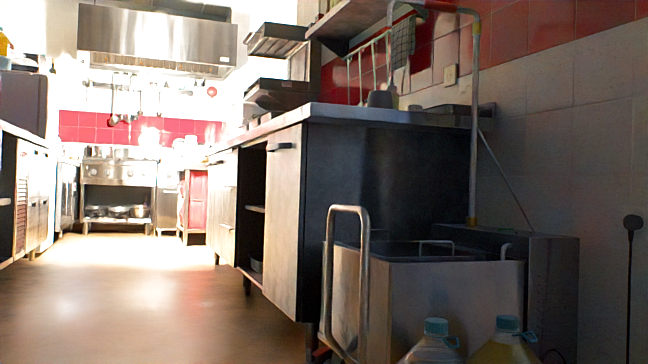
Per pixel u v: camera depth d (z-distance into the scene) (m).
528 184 1.725
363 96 3.024
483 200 1.946
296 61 4.016
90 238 5.620
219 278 3.464
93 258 4.175
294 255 1.827
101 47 5.701
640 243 1.336
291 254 1.862
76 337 2.058
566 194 1.572
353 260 1.461
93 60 6.383
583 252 1.505
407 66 2.538
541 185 1.670
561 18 1.616
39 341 1.992
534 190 1.699
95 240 5.446
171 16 5.946
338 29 3.022
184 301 2.752
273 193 2.138
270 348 1.999
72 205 5.581
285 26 3.651
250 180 2.946
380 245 1.752
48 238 4.383
